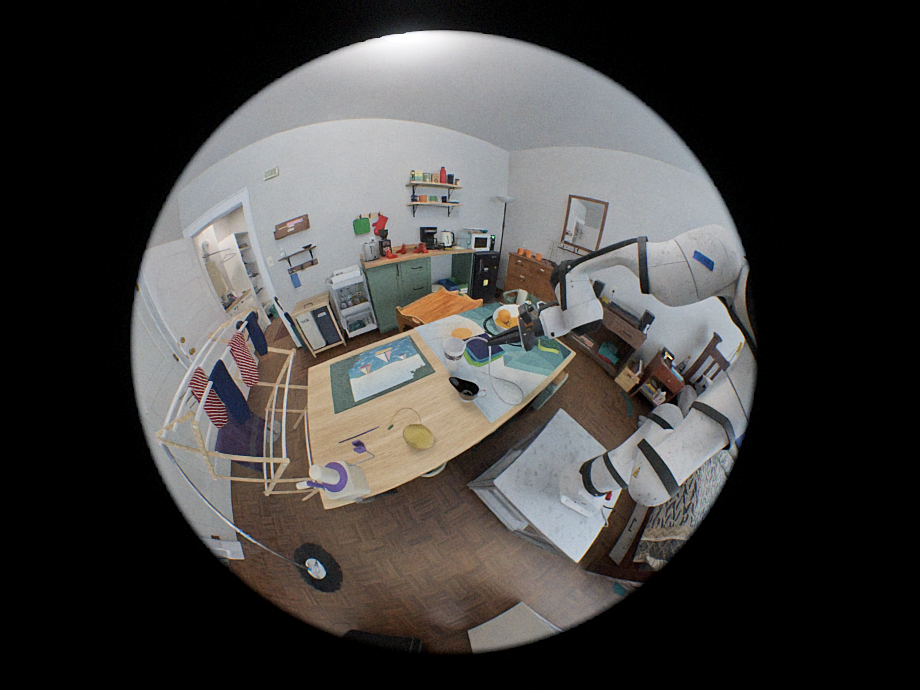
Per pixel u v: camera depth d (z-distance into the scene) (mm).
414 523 624
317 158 690
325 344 1688
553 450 426
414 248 1915
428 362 671
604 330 1622
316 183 882
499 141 1181
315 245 1304
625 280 1167
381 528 570
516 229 2259
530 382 592
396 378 604
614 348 1433
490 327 864
